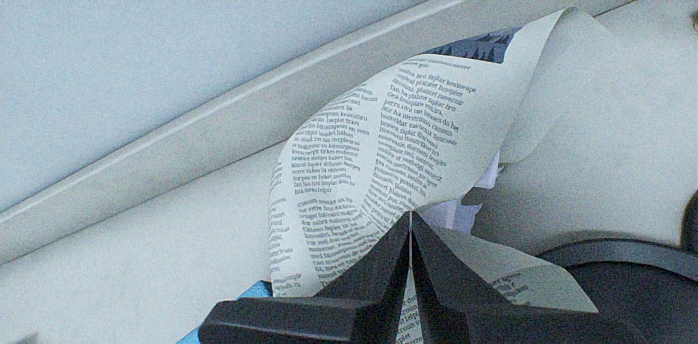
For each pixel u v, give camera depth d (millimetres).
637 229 160
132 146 253
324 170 159
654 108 189
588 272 147
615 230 164
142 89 220
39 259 338
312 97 250
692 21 209
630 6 235
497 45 125
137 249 286
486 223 194
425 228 104
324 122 151
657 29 216
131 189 292
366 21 221
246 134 268
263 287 192
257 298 53
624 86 204
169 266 262
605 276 144
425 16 210
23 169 253
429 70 135
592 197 178
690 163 166
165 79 219
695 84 186
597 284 143
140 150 251
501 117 112
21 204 282
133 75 208
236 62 224
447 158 127
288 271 138
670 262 134
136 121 244
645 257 139
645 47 212
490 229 191
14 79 184
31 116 211
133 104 229
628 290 137
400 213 144
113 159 255
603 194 176
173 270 258
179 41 198
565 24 144
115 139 253
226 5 186
